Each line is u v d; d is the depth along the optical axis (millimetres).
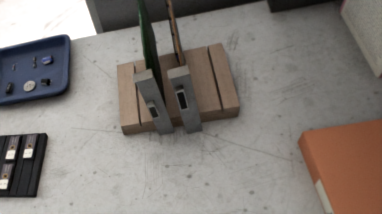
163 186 375
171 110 394
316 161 321
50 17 1828
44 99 490
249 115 387
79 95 475
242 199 344
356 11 384
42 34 1777
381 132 317
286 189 337
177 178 375
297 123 367
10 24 1899
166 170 383
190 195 362
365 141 317
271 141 365
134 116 404
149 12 511
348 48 393
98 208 384
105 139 427
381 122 321
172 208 360
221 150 376
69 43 501
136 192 380
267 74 406
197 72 409
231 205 345
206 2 492
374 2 351
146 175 387
